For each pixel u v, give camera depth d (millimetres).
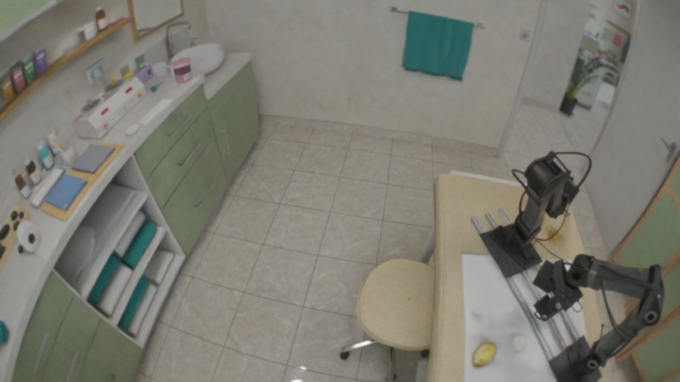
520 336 734
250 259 1755
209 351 1343
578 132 2966
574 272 559
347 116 2557
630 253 1374
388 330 993
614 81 4793
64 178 862
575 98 3135
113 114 1124
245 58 1904
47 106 906
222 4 1998
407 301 1065
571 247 998
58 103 977
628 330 432
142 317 1271
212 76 1717
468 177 1274
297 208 2042
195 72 1629
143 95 1307
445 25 1785
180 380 1204
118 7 1171
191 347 1344
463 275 934
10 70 595
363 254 1808
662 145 1158
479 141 2453
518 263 924
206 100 1578
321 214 2012
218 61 1694
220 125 1790
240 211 2008
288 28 2095
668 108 1054
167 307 1487
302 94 2484
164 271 1478
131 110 1239
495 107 2205
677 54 822
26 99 754
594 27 4406
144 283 1305
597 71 3061
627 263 1401
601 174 2004
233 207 2030
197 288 1594
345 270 1730
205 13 2044
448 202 1161
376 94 2365
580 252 978
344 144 2529
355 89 2370
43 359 534
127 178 1209
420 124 2472
